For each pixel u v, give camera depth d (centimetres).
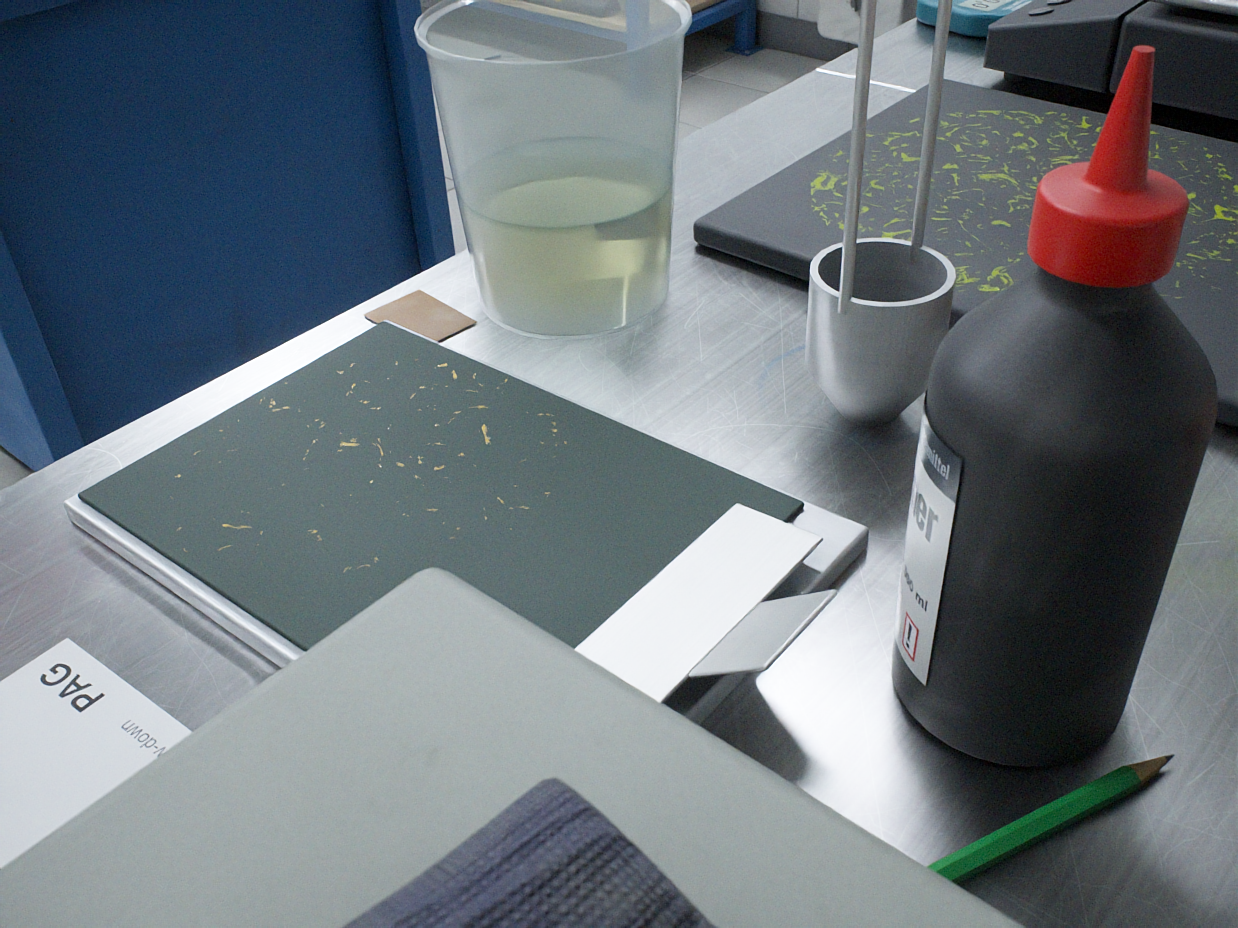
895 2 297.7
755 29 351.8
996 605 32.4
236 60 162.2
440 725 21.3
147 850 19.5
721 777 20.1
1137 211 27.2
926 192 46.8
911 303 44.8
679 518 43.7
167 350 170.9
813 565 41.8
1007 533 30.9
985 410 29.8
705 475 45.7
